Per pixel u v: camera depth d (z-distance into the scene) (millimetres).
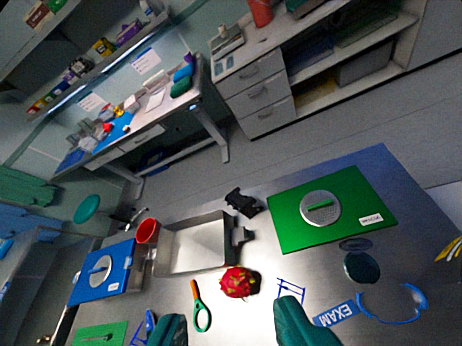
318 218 527
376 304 406
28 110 1894
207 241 686
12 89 1878
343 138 1609
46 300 1480
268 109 1694
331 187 559
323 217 522
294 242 530
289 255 535
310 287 474
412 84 1569
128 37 1503
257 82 1473
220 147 2342
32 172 1901
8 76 1736
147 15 1428
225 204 738
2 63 1731
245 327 496
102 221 2336
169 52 1772
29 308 1528
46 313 1400
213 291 584
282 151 1851
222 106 2312
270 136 2033
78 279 781
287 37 1223
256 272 553
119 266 707
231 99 1573
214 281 599
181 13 1549
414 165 1261
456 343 336
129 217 2331
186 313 589
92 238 1631
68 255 1670
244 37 1531
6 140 1817
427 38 1349
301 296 473
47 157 2054
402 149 1346
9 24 1513
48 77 1860
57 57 1732
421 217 444
